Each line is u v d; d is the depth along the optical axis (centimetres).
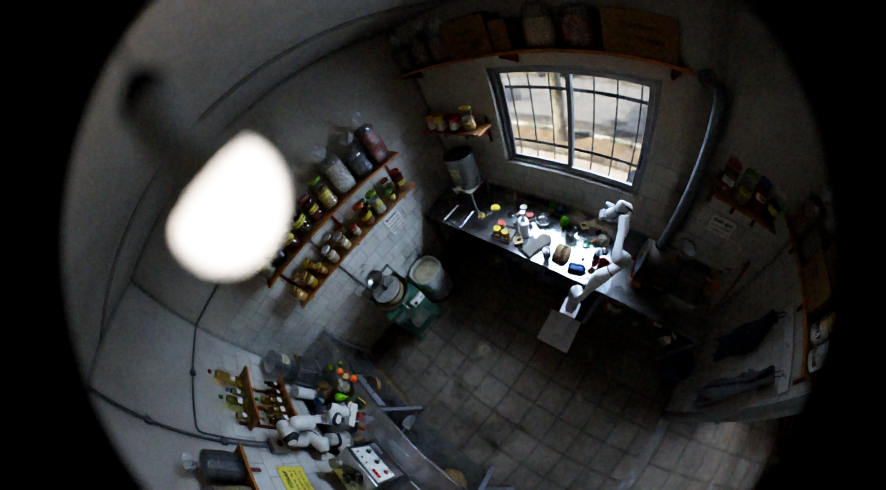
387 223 218.4
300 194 143.1
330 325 206.4
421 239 265.3
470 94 154.4
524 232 183.3
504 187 223.6
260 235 10.0
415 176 222.2
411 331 231.9
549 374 186.3
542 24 65.1
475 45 94.0
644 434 105.6
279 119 107.5
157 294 60.7
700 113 49.4
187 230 6.0
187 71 13.2
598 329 192.5
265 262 122.6
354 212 186.4
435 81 161.8
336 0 34.5
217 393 70.3
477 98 154.0
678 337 142.9
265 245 10.9
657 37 32.9
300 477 67.2
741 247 61.8
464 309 262.7
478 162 219.8
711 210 75.5
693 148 66.0
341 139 142.1
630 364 156.4
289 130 116.8
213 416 53.4
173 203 5.3
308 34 50.3
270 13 20.4
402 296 210.3
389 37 131.2
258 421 80.0
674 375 108.2
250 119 91.3
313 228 142.9
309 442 95.9
